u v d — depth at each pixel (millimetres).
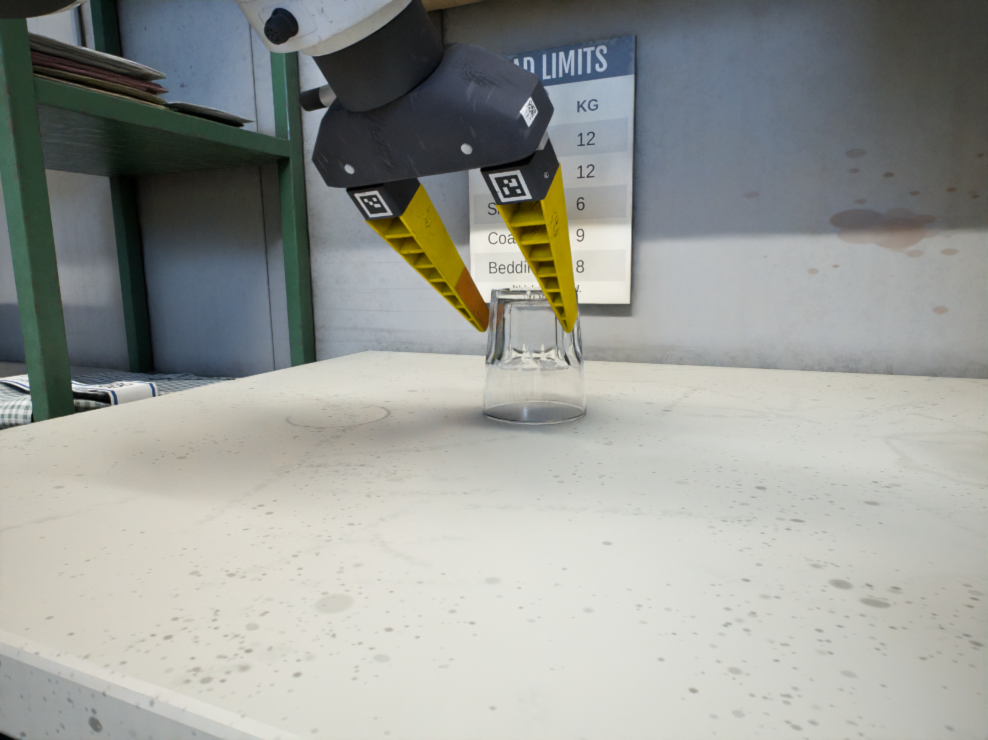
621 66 647
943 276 574
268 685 163
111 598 208
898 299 591
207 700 158
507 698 157
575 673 166
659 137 654
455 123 295
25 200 528
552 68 676
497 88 294
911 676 163
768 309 637
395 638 183
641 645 178
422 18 287
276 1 250
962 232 564
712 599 202
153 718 160
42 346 547
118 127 626
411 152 319
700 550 236
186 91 901
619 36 655
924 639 179
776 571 219
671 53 638
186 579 220
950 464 331
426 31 290
